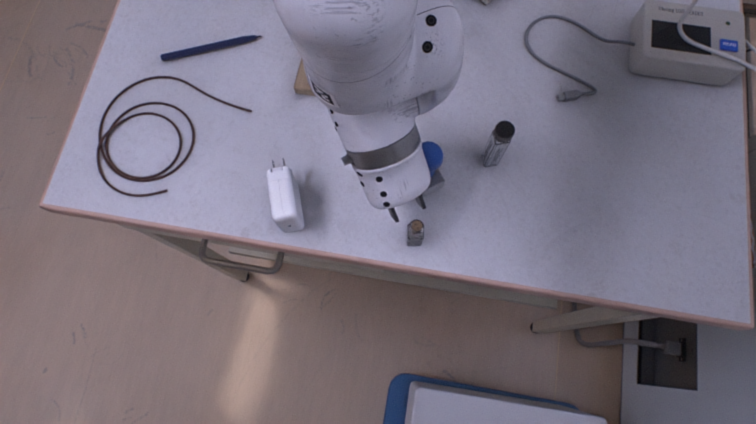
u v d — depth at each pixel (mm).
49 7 1668
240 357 1340
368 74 296
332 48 251
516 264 598
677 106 655
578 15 697
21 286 1401
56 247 1432
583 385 1310
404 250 604
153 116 659
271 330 1359
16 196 1478
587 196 621
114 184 633
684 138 642
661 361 1152
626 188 624
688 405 959
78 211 623
